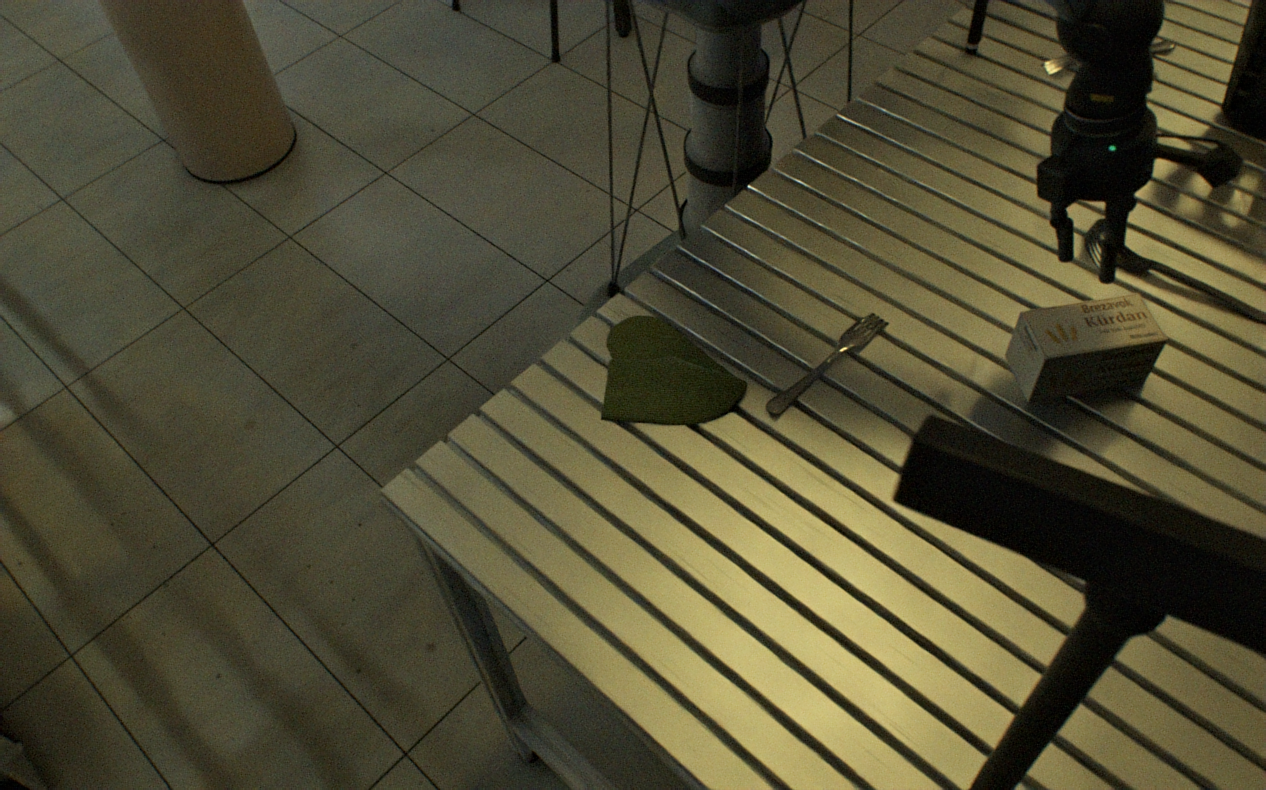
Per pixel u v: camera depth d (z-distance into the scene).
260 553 1.967
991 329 1.118
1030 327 1.023
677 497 1.020
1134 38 0.773
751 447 1.049
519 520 1.018
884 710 0.874
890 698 0.880
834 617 0.929
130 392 2.243
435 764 1.693
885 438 1.042
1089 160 0.854
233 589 1.924
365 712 1.757
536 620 0.951
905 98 1.382
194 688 1.809
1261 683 0.862
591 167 2.579
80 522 2.045
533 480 1.046
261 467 2.091
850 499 1.002
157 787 1.708
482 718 1.734
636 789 1.642
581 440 1.080
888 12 2.887
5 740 1.581
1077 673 0.399
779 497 1.010
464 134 2.700
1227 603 0.319
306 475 2.070
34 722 1.795
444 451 1.077
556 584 0.972
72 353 2.329
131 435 2.170
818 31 2.856
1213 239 1.173
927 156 1.297
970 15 1.474
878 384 1.085
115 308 2.406
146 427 2.180
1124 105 0.816
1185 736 0.841
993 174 1.268
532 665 1.784
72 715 1.797
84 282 2.469
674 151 2.591
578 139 2.650
